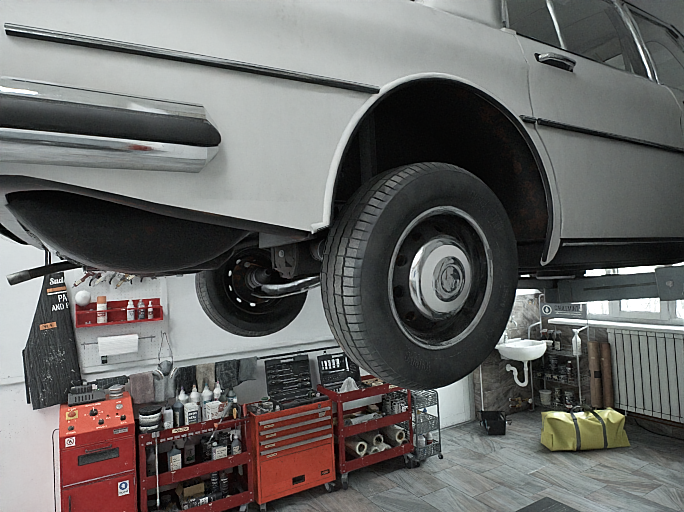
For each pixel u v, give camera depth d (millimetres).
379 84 1034
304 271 1805
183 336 3600
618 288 1349
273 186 896
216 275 2312
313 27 967
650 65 1875
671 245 1751
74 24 749
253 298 2435
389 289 1101
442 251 1176
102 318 3201
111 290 3337
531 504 3387
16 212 873
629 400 4844
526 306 5747
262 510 3435
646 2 4004
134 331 3401
